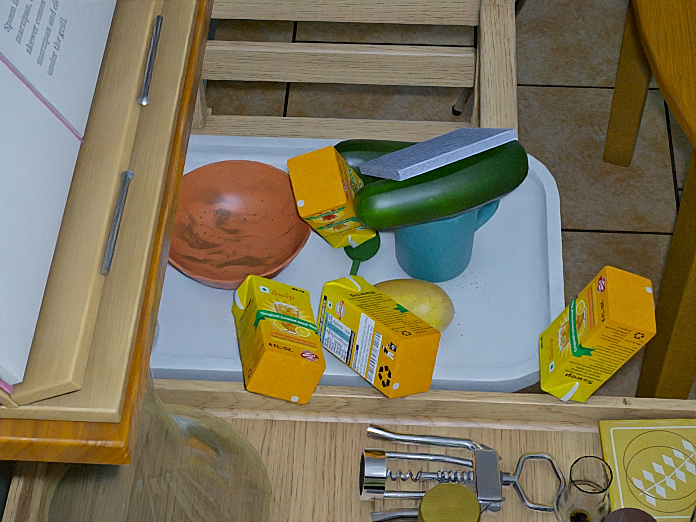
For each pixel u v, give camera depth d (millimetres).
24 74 764
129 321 737
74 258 739
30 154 751
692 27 1423
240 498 1078
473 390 1115
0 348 687
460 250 1156
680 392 1794
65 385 685
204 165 1203
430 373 1071
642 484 1056
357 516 1067
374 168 1145
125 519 1068
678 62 1391
